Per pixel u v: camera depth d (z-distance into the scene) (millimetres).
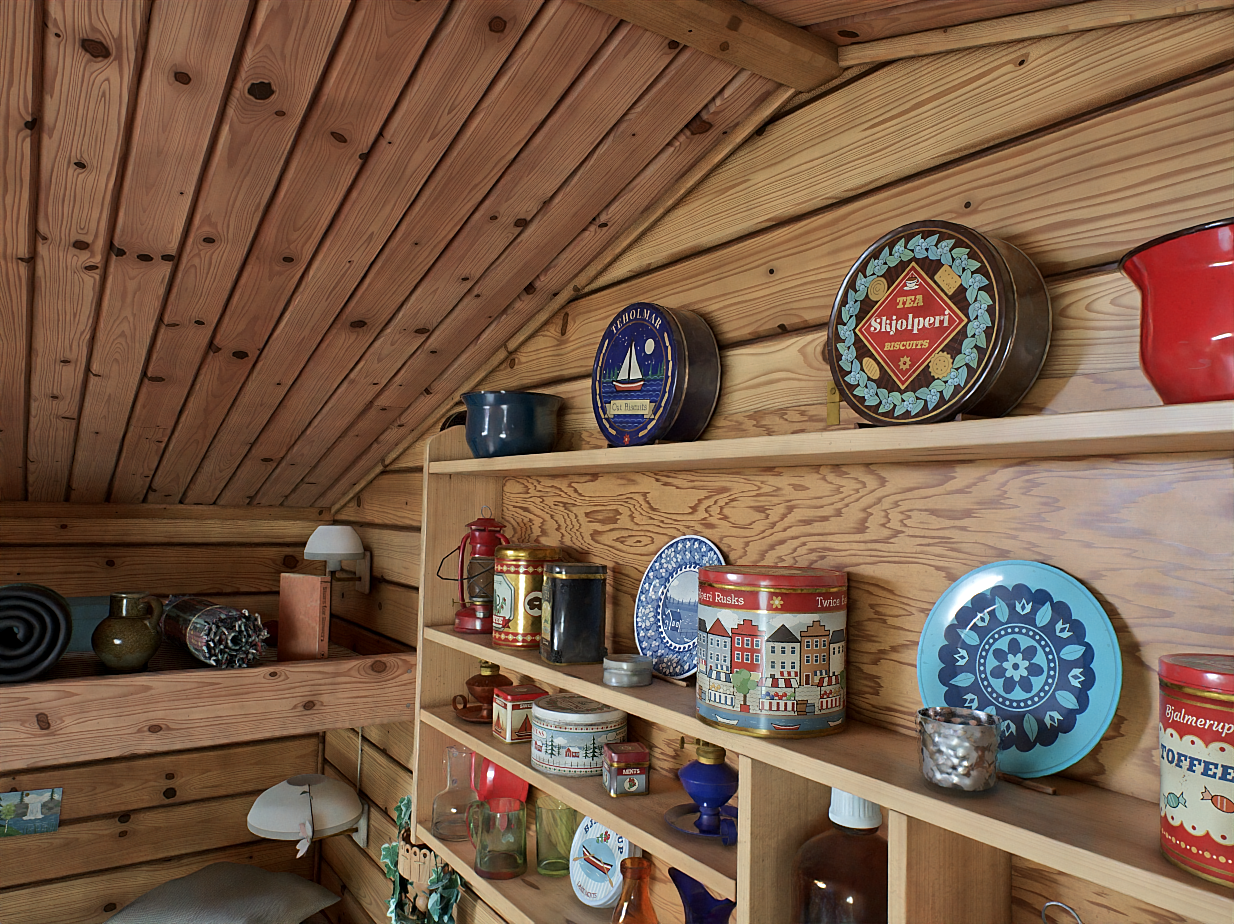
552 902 1232
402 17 889
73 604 2026
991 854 754
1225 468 648
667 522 1213
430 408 1926
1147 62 717
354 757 2309
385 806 2098
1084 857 575
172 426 1825
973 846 740
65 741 1560
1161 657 585
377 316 1488
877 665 903
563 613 1203
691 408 1113
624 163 1173
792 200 1052
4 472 1943
